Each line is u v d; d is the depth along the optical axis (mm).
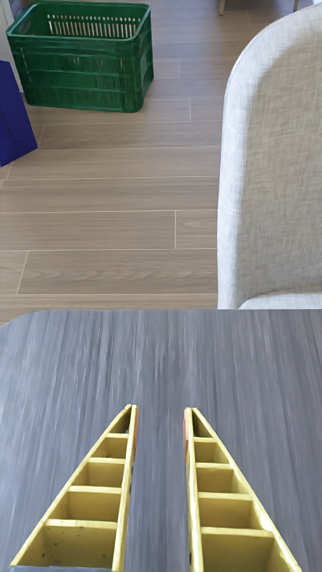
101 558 159
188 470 186
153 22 2437
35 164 1714
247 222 610
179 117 1861
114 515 171
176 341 346
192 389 321
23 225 1511
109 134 1811
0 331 360
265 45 486
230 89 522
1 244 1461
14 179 1664
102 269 1374
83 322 361
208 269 1353
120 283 1337
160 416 310
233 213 601
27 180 1657
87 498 166
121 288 1325
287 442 295
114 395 321
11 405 320
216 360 334
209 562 158
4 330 360
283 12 2433
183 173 1637
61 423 310
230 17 2428
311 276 708
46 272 1378
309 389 317
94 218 1514
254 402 313
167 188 1590
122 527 151
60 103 1945
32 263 1403
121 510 157
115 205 1549
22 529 271
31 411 317
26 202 1582
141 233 1460
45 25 1997
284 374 325
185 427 202
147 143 1761
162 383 325
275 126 536
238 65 511
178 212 1512
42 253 1427
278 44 479
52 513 156
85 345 348
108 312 366
